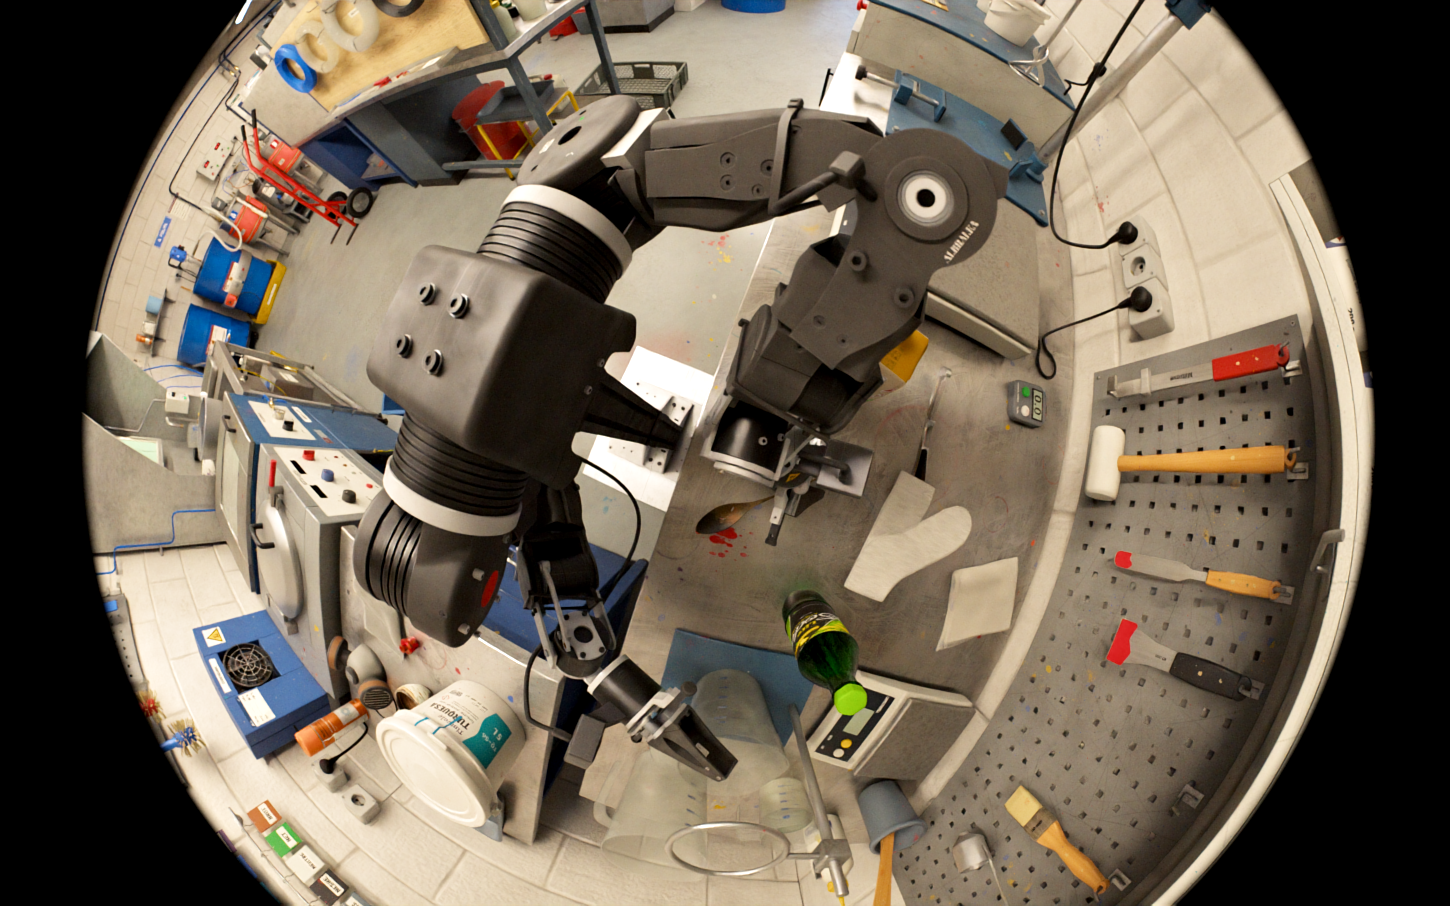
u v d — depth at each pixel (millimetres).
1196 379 185
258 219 914
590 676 309
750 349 209
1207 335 183
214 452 435
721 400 265
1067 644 336
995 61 402
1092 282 451
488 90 1050
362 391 1393
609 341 242
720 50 1557
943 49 451
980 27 392
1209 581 119
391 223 1475
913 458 471
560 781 683
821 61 1552
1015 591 455
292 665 342
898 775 372
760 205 156
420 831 273
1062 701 287
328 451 681
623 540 1348
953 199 101
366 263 1456
